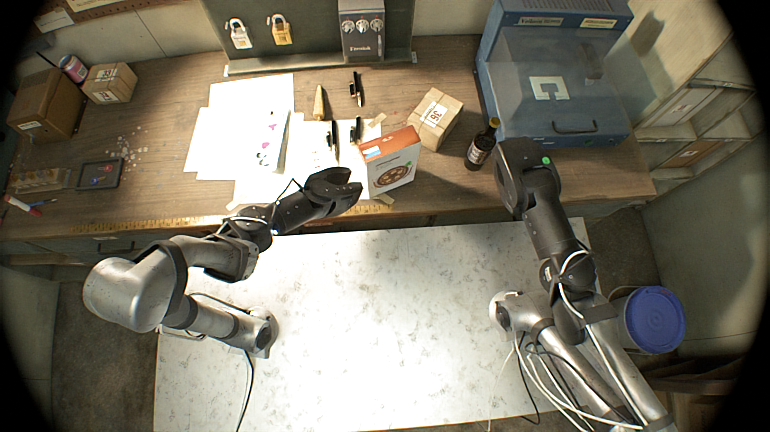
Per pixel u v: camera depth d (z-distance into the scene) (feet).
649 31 2.952
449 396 2.364
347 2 2.862
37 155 3.147
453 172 3.054
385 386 2.390
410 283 2.645
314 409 2.334
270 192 2.986
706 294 4.663
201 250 1.462
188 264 1.353
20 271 4.612
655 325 4.672
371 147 2.399
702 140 3.638
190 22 3.214
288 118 3.249
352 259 2.710
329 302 2.595
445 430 4.918
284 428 2.287
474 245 2.750
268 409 2.330
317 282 2.647
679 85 2.703
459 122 3.239
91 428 4.793
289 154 3.112
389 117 3.259
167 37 3.341
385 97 3.340
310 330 2.523
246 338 2.076
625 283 5.668
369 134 3.192
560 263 1.623
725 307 4.277
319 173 2.325
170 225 2.876
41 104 2.783
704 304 4.697
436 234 2.782
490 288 2.630
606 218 6.090
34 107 2.773
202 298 2.600
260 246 2.037
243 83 3.407
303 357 2.457
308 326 2.533
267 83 3.402
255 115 3.261
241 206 2.941
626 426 1.249
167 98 3.358
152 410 4.957
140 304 1.066
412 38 3.616
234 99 3.336
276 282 2.647
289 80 3.412
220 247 1.649
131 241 3.231
